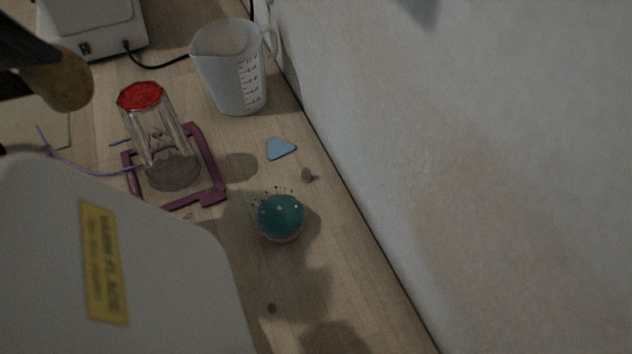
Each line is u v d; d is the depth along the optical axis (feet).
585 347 0.890
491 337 1.275
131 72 2.872
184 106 2.647
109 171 2.330
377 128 1.603
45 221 0.807
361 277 1.911
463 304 1.387
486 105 0.963
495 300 1.189
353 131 1.870
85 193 0.958
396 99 1.379
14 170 0.812
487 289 1.213
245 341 1.156
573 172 0.782
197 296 1.092
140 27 2.871
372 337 1.746
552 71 0.755
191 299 1.063
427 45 1.113
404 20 1.181
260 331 1.771
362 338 1.744
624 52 0.615
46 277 0.734
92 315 0.770
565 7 0.685
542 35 0.750
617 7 0.605
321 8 1.770
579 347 0.908
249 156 2.378
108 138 2.487
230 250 2.010
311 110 2.444
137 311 0.879
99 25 2.750
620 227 0.716
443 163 1.224
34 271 0.720
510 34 0.824
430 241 1.475
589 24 0.654
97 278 0.836
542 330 1.019
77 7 2.609
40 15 2.872
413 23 1.143
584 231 0.799
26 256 0.723
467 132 1.066
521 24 0.788
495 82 0.911
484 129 0.998
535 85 0.805
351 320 1.791
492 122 0.962
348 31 1.577
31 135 2.518
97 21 2.722
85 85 1.415
